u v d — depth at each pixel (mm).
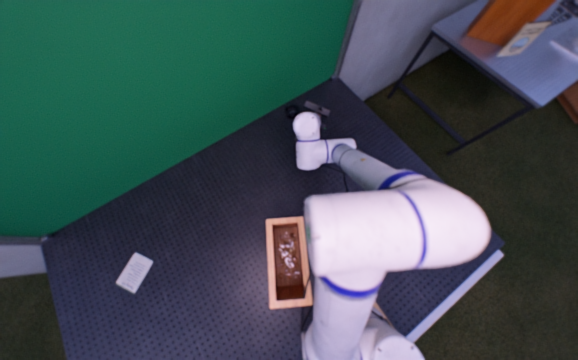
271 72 975
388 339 593
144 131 830
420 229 258
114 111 696
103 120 699
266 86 1033
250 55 831
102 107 664
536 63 1332
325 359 497
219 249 958
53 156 699
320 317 412
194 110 891
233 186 1066
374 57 1562
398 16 1313
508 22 1278
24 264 1168
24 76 503
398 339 591
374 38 1357
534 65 1326
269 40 825
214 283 909
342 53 1140
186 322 858
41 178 738
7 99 518
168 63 672
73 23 479
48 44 483
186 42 653
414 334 839
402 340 590
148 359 816
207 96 871
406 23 1435
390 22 1316
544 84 1271
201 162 1117
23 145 621
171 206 1032
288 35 860
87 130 695
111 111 691
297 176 1083
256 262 937
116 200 1046
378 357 577
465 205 275
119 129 760
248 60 844
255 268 928
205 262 939
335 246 255
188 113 885
